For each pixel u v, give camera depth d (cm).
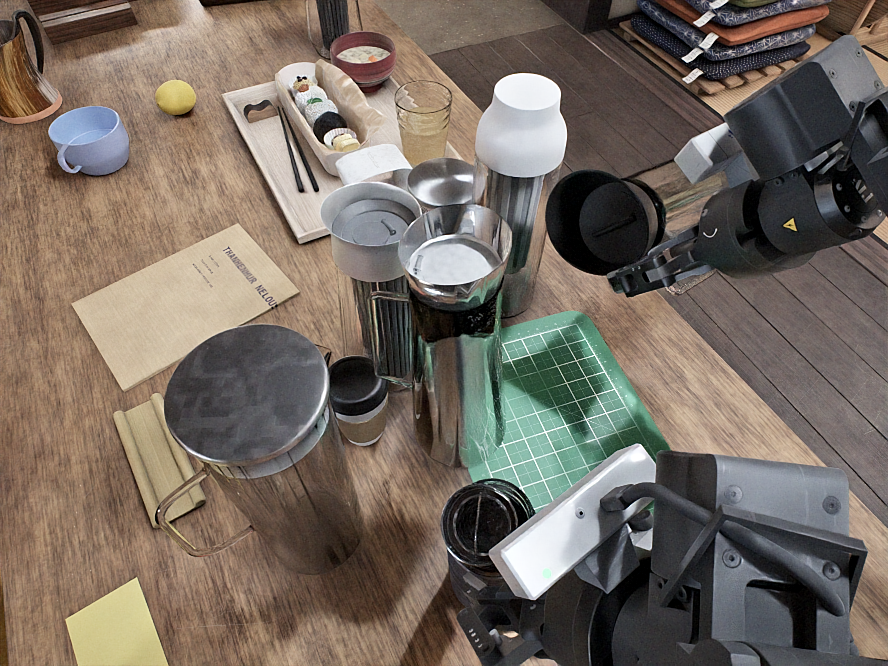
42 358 69.8
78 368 69.0
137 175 90.2
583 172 52.6
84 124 91.2
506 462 62.4
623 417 65.9
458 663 51.4
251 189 88.6
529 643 31.9
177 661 51.1
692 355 71.5
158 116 99.5
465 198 69.8
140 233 82.6
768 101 35.2
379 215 53.3
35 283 76.8
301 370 36.7
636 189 53.3
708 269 47.9
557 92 53.5
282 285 76.7
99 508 59.1
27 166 91.1
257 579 55.3
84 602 53.9
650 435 64.6
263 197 87.6
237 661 51.2
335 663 51.2
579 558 26.1
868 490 129.6
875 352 152.1
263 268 78.4
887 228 180.4
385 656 51.6
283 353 37.5
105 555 56.4
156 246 81.2
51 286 76.5
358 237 51.0
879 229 180.1
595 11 242.7
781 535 20.4
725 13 202.6
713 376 69.7
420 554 56.9
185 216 84.9
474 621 35.0
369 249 47.6
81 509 59.0
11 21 93.0
